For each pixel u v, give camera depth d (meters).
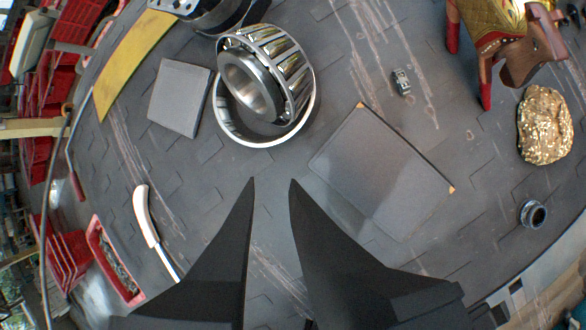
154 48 0.295
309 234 0.087
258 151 0.295
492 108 0.252
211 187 0.310
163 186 0.321
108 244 1.057
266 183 0.299
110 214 0.354
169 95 0.285
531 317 0.280
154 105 0.292
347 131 0.258
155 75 0.299
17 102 1.716
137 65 0.296
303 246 0.094
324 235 0.080
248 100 0.245
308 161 0.289
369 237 0.293
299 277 0.313
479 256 0.279
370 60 0.264
